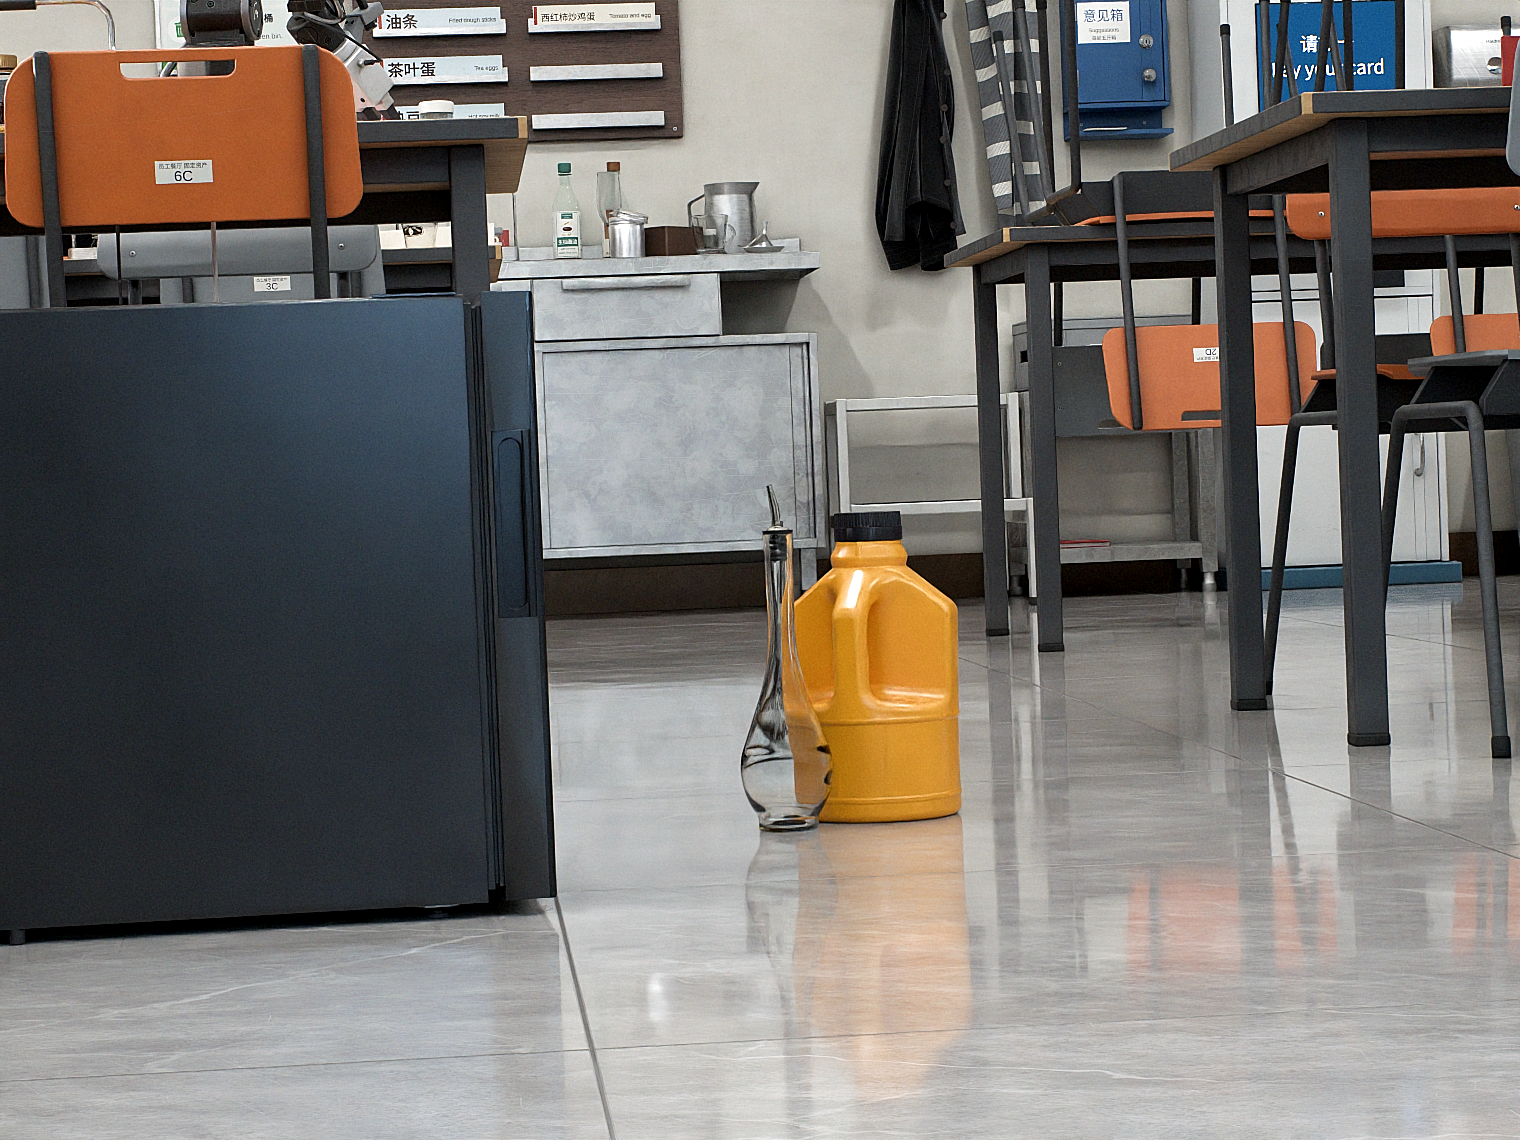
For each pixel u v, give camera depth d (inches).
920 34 334.31
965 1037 82.87
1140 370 235.61
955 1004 87.92
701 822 135.32
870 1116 73.38
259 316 107.05
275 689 107.38
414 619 107.93
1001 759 158.00
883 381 340.16
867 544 133.90
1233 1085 75.29
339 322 107.40
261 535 107.21
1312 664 216.75
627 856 124.46
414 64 333.38
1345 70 256.73
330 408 107.42
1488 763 146.81
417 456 107.83
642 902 111.10
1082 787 143.34
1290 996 87.09
